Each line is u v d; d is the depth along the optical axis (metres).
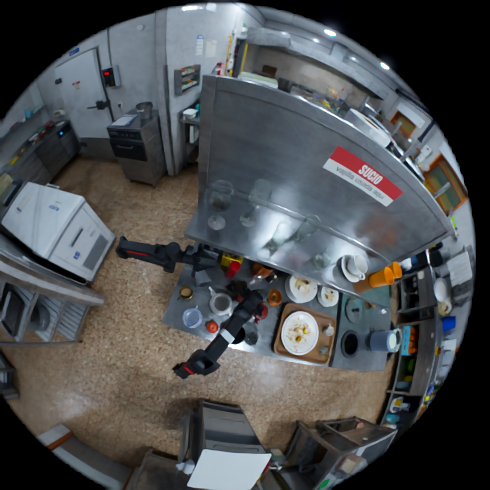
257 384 1.518
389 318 1.033
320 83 3.377
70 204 1.118
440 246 1.526
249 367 1.584
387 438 0.576
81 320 1.533
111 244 1.835
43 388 1.076
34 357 1.208
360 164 0.361
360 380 1.559
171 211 2.178
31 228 0.991
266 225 0.641
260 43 1.890
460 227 1.027
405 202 0.366
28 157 1.361
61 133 1.757
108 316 1.605
